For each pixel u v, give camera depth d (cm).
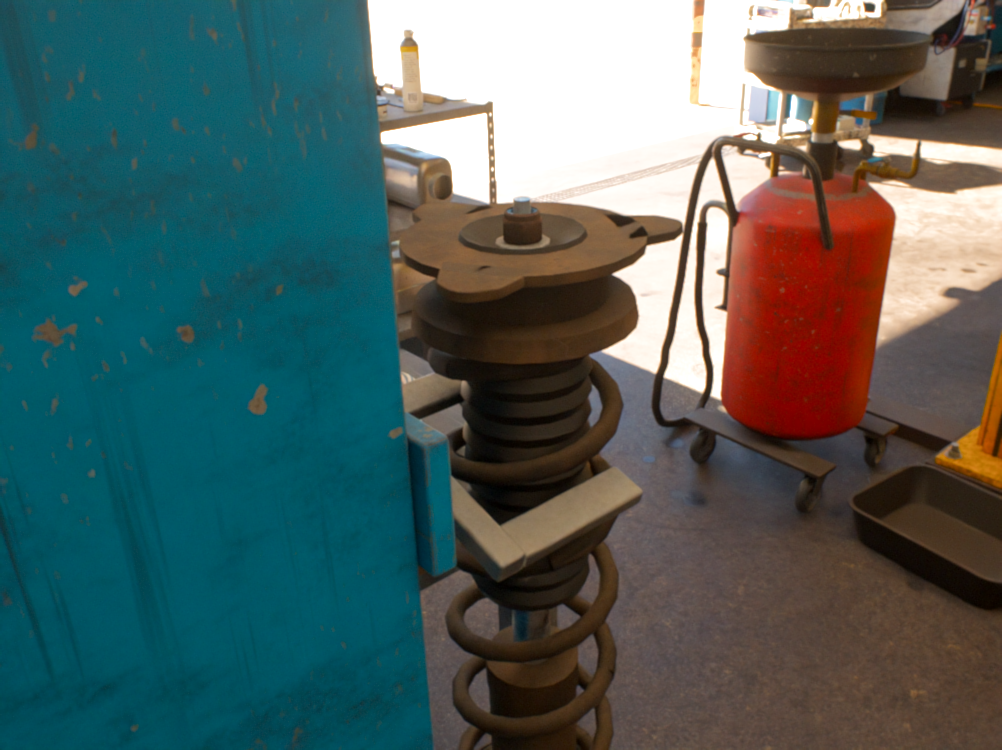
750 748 171.0
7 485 27.0
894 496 235.3
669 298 377.4
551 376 43.2
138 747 33.0
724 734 174.1
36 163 24.8
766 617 202.9
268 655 35.5
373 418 35.2
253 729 36.3
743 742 172.3
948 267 399.4
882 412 274.6
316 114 29.7
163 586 31.5
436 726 178.2
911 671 187.0
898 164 567.2
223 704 34.9
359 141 31.0
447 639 200.0
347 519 36.0
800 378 227.2
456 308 42.1
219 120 27.7
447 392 48.3
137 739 32.8
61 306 26.4
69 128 25.1
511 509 46.2
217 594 33.1
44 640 29.3
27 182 24.8
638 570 219.2
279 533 34.0
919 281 385.4
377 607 38.6
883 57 193.1
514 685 52.0
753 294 226.1
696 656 192.9
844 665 189.1
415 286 332.5
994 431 244.1
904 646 193.5
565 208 46.8
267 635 35.2
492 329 40.7
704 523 235.4
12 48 23.6
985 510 225.9
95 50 24.9
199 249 28.5
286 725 37.3
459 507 41.8
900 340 332.6
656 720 177.7
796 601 207.4
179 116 26.9
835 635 197.1
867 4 707.9
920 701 179.8
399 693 41.2
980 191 506.3
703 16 743.4
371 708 40.3
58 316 26.4
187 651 33.0
